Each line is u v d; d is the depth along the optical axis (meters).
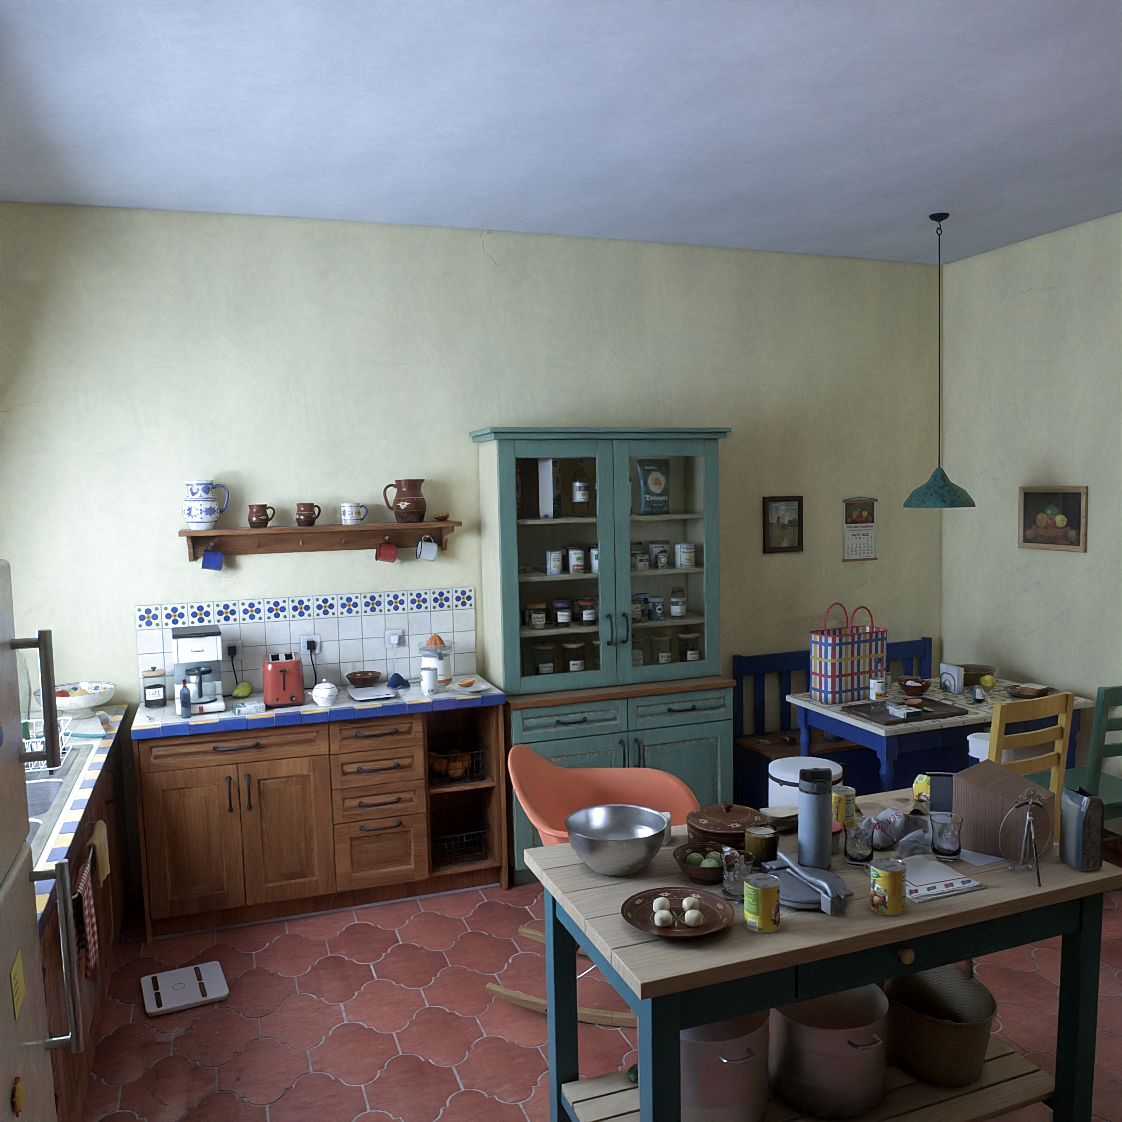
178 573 4.147
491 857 4.327
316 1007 3.313
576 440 4.367
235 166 3.517
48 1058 1.611
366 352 4.358
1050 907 2.256
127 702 4.110
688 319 4.895
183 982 3.440
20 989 1.437
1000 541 5.117
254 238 4.159
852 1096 2.314
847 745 4.893
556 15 2.432
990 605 5.207
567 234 4.625
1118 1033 3.016
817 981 2.031
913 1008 2.718
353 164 3.539
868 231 4.653
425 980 3.491
